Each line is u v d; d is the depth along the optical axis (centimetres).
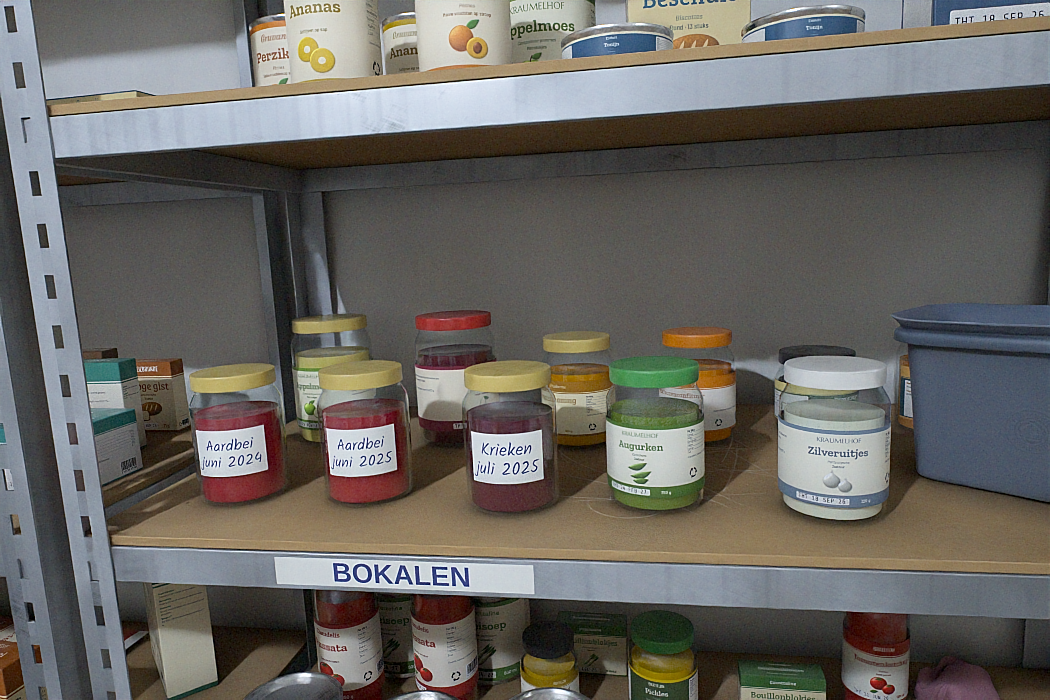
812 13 49.4
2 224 54.5
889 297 86.0
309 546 53.4
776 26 50.5
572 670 82.0
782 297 88.1
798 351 76.1
